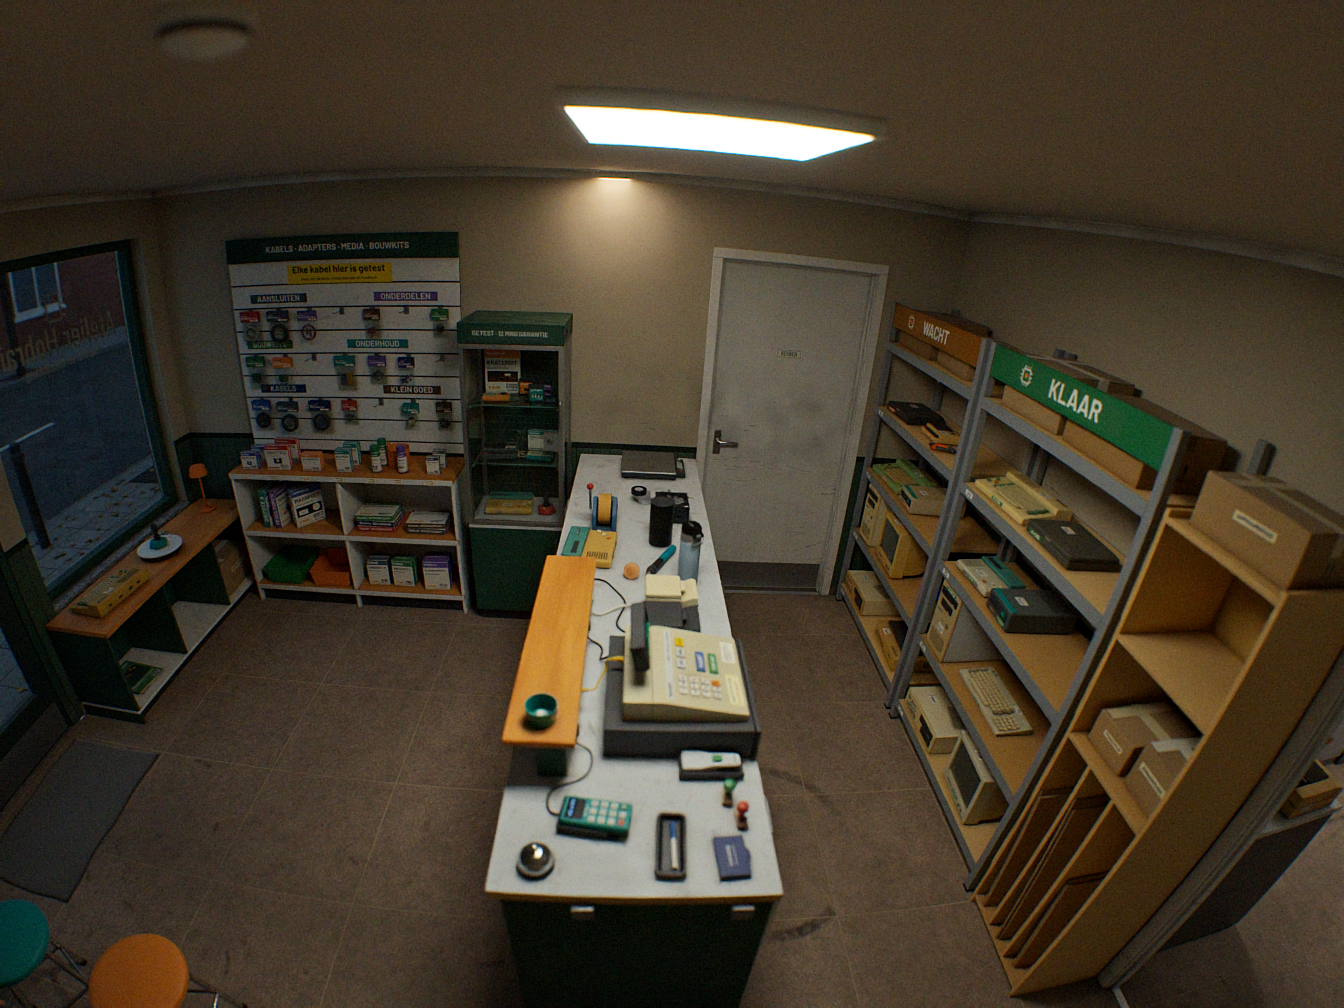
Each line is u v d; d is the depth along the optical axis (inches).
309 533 134.39
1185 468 61.26
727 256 125.97
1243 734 48.80
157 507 128.43
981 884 83.49
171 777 91.74
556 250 124.08
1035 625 87.06
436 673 126.16
